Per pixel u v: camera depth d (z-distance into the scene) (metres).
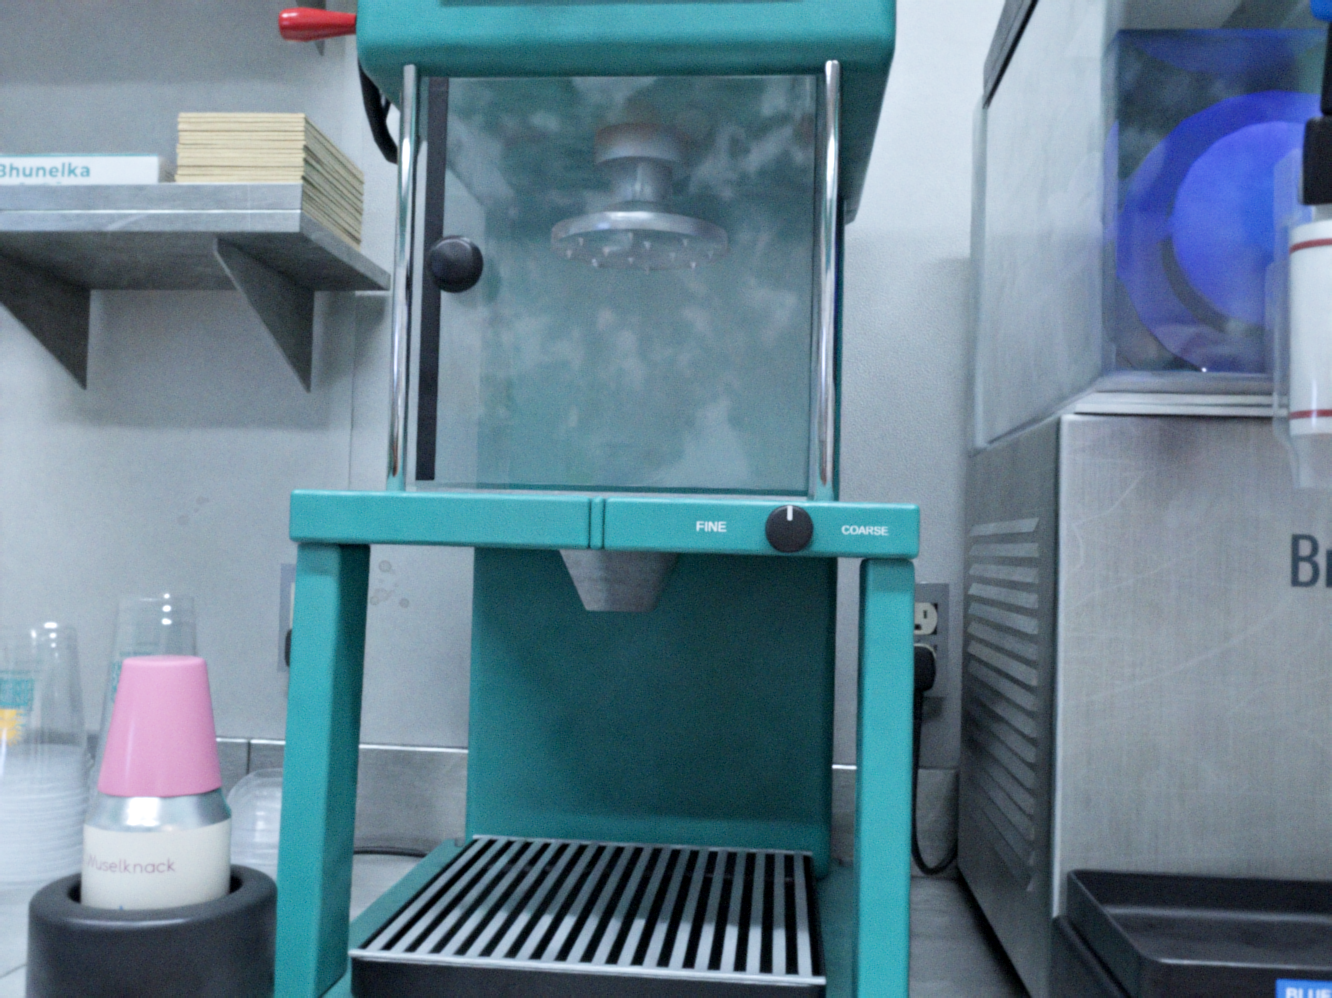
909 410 1.207
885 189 1.216
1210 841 0.727
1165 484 0.736
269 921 0.599
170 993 0.552
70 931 0.549
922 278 1.210
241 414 1.267
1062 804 0.735
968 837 1.046
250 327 1.269
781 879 0.896
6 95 1.303
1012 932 0.844
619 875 0.895
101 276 1.205
